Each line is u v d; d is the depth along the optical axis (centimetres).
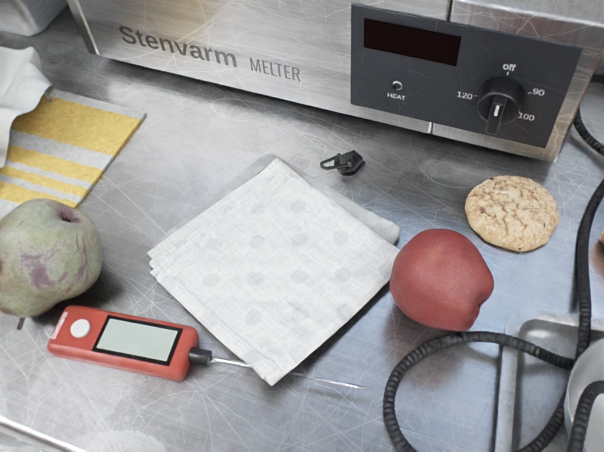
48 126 56.0
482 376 40.4
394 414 38.5
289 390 40.4
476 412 39.0
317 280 44.3
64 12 67.0
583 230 46.0
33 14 62.6
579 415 32.9
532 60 42.3
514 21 40.7
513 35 41.4
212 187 51.2
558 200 48.7
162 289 45.5
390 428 38.0
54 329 42.3
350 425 38.9
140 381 41.3
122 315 42.5
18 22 62.7
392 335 42.4
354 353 41.8
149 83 59.4
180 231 47.9
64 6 67.0
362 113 52.6
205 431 39.1
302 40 48.7
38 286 41.0
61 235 40.9
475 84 45.6
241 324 42.5
